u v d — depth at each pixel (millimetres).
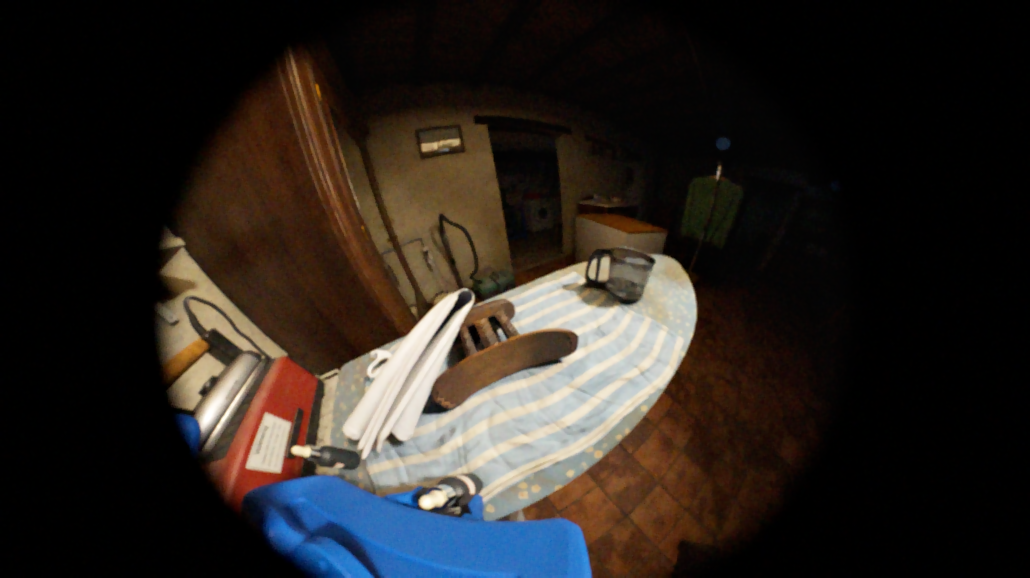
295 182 157
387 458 132
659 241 1152
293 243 227
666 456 448
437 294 1688
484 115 901
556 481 112
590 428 156
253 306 190
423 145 879
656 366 197
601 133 1429
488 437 167
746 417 345
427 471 126
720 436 370
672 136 1212
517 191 3491
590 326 291
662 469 402
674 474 352
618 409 166
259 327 218
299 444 94
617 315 299
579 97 878
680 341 215
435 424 182
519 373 241
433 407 204
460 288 1909
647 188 2488
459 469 131
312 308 339
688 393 677
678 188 2465
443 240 1516
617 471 487
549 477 117
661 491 312
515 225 3723
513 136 1460
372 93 389
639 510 279
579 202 1955
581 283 401
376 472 112
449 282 1799
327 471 97
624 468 487
